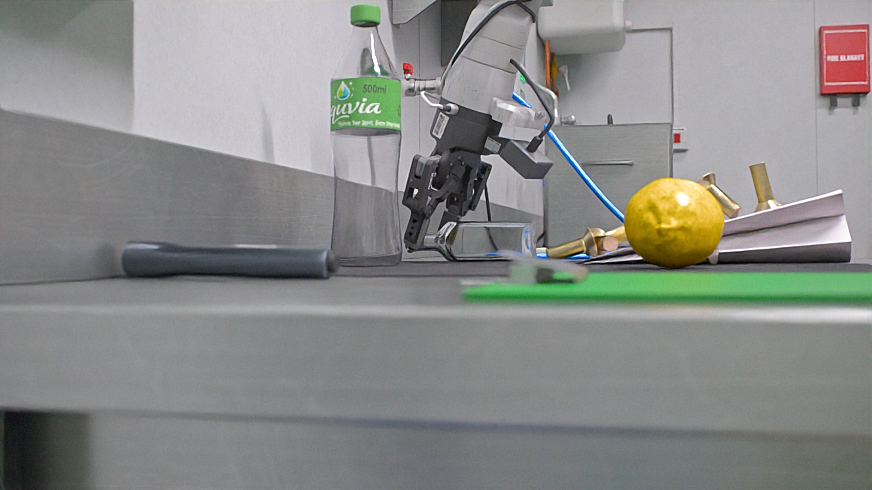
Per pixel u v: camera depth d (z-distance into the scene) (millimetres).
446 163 1009
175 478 421
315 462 406
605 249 912
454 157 1018
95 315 335
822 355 280
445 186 1019
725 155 3496
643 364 292
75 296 393
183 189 706
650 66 3558
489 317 303
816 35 3425
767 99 3463
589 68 3610
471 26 990
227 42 831
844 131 3402
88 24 620
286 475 409
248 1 875
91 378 335
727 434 287
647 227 699
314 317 316
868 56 3343
